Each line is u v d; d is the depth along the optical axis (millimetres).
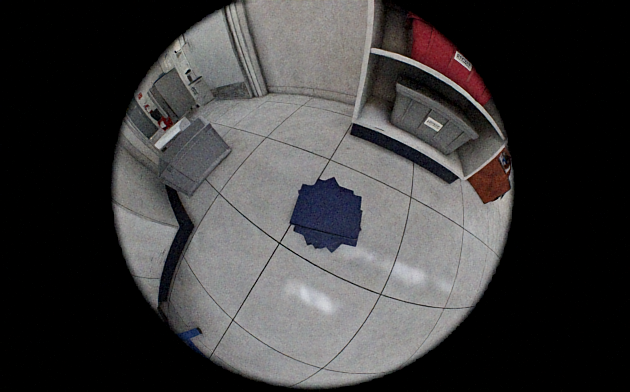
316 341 214
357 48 394
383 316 235
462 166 328
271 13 264
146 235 162
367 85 387
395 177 462
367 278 309
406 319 207
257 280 324
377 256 337
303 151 554
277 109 772
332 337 219
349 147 549
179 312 190
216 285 305
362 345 186
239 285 313
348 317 253
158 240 212
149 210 203
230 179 517
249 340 202
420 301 229
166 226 248
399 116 390
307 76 694
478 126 202
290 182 484
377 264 325
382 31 219
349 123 636
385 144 517
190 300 249
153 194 278
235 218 429
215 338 172
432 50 108
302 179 487
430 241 326
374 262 329
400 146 473
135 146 204
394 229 370
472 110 222
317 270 336
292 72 702
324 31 360
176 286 267
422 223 363
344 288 302
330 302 284
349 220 309
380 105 536
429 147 386
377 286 291
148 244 166
